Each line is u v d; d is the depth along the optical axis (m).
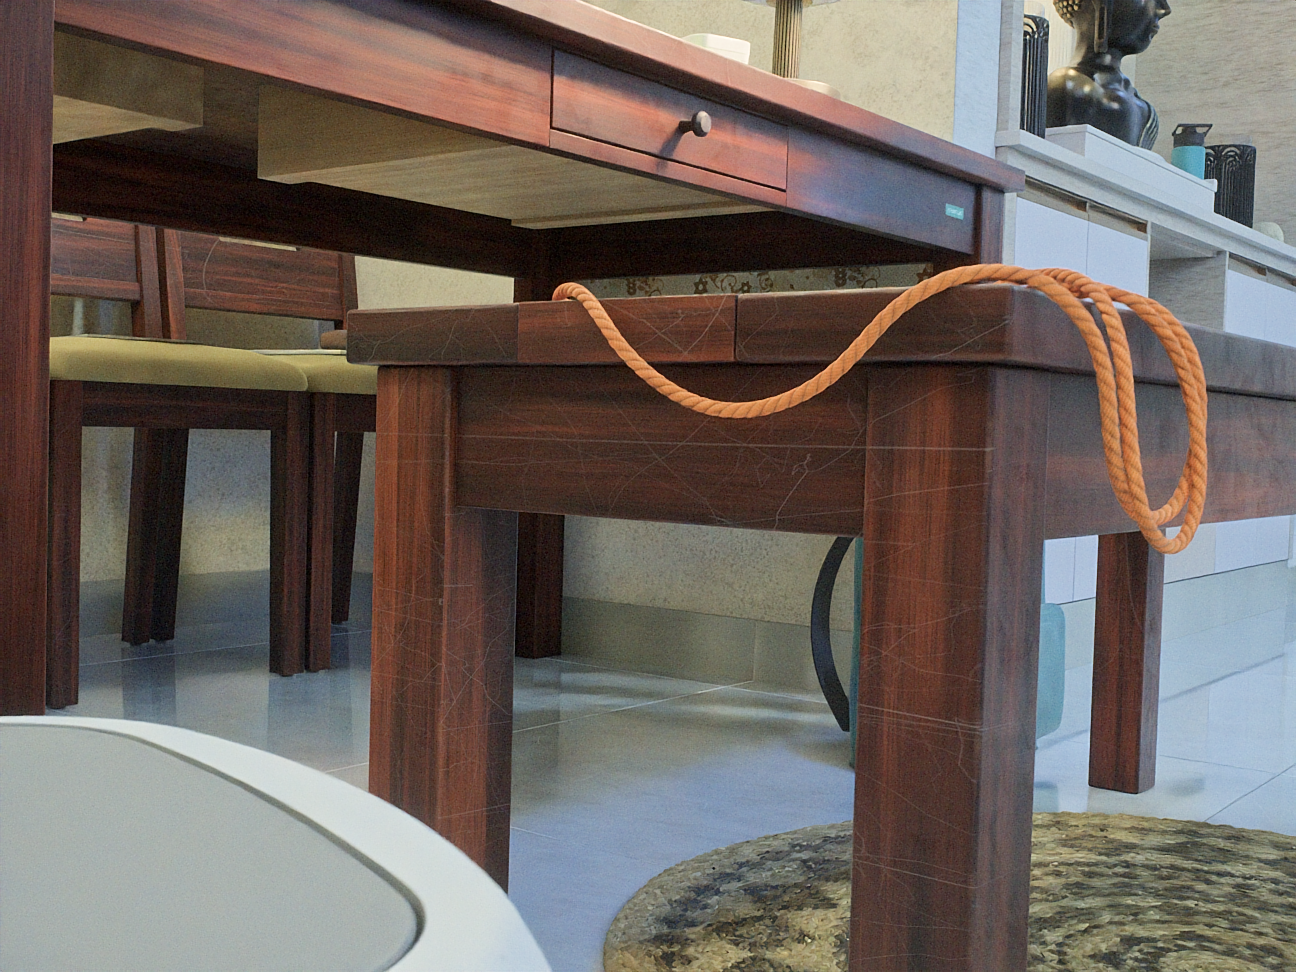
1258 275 3.257
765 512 0.663
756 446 0.666
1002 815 0.614
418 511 0.795
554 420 0.741
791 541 2.275
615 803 1.531
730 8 2.330
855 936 0.631
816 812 1.518
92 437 2.565
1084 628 2.559
